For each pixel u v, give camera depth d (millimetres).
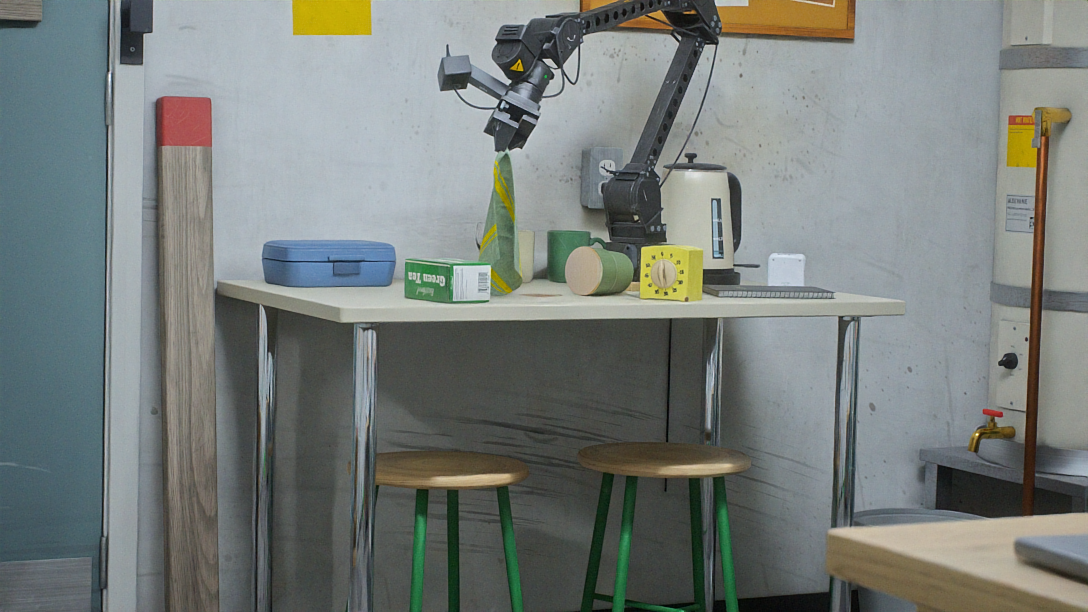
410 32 4155
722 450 4153
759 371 4540
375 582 4207
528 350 4310
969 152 4726
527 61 3752
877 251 4644
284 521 4118
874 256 4641
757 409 4545
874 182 4628
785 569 4603
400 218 4174
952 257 4727
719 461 4010
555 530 4364
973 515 4504
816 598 4634
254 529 3999
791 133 4531
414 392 4212
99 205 3926
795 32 4499
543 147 4291
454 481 3751
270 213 4062
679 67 4137
